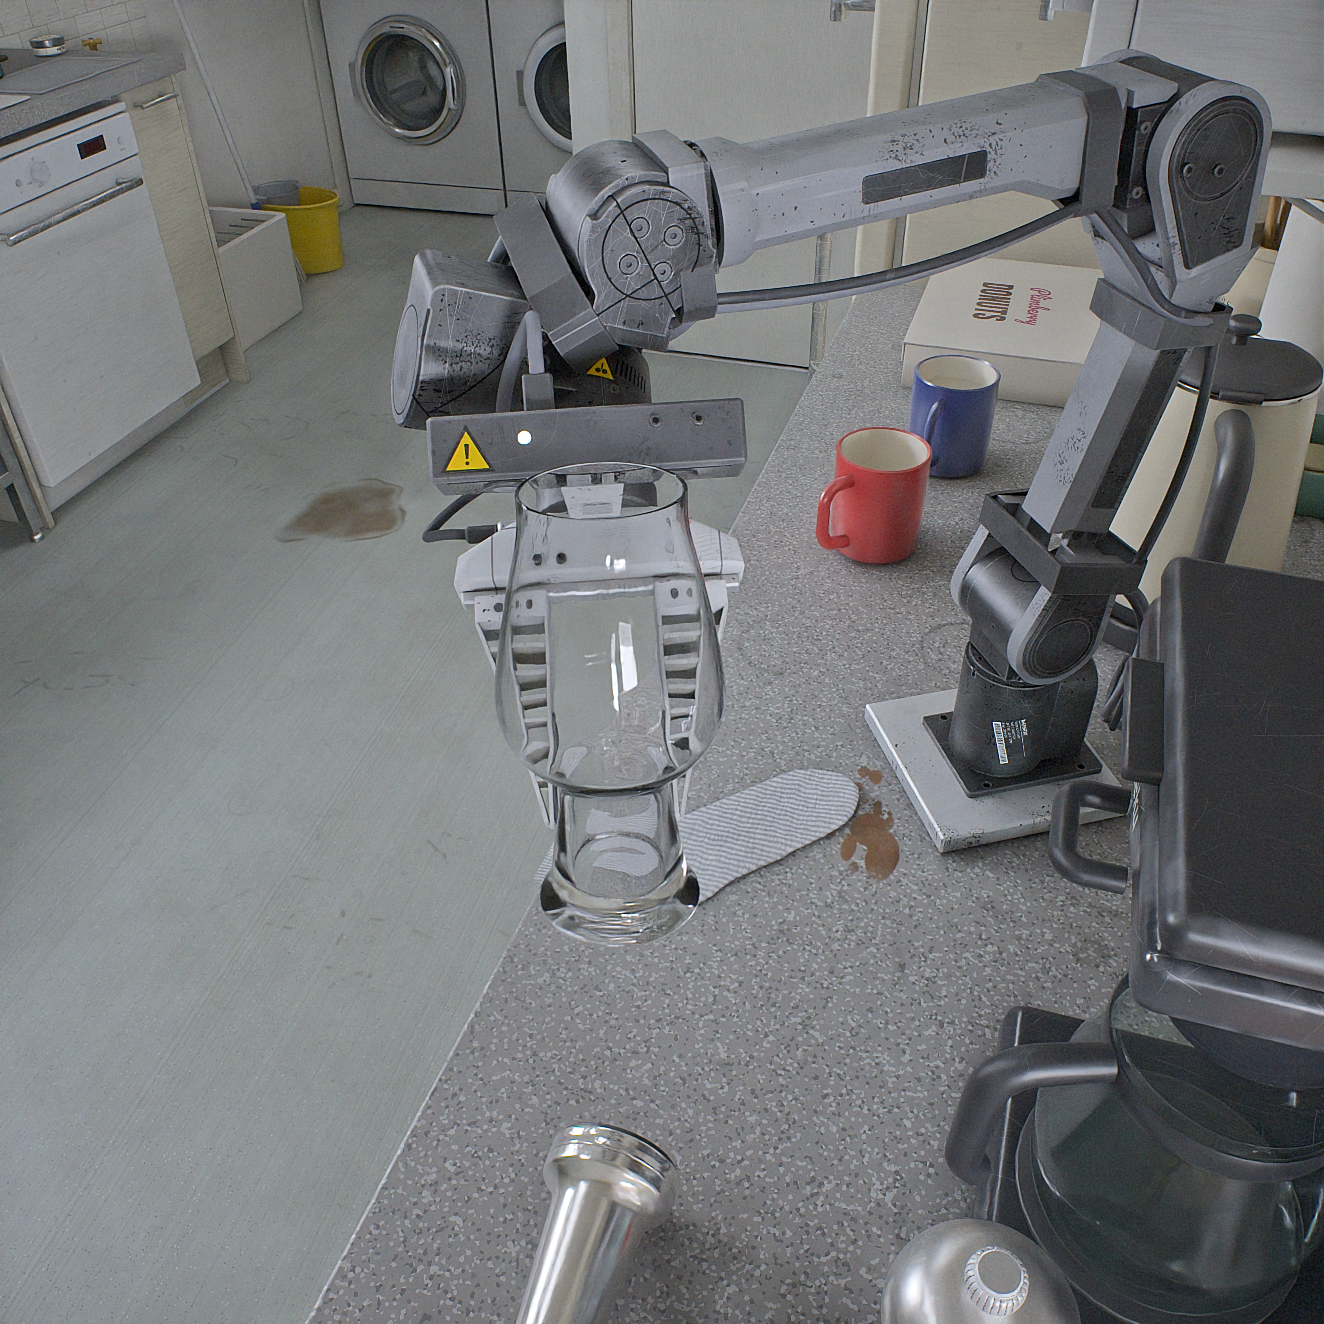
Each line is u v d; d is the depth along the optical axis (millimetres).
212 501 2906
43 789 2113
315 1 4245
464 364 495
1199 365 813
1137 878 352
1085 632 699
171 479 2999
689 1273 552
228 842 2003
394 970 1788
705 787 808
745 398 3282
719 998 674
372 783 2109
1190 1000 319
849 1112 616
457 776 2119
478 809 2053
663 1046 650
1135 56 561
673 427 451
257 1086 1635
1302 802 338
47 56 2900
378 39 4224
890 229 1513
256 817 2048
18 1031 1710
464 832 2011
